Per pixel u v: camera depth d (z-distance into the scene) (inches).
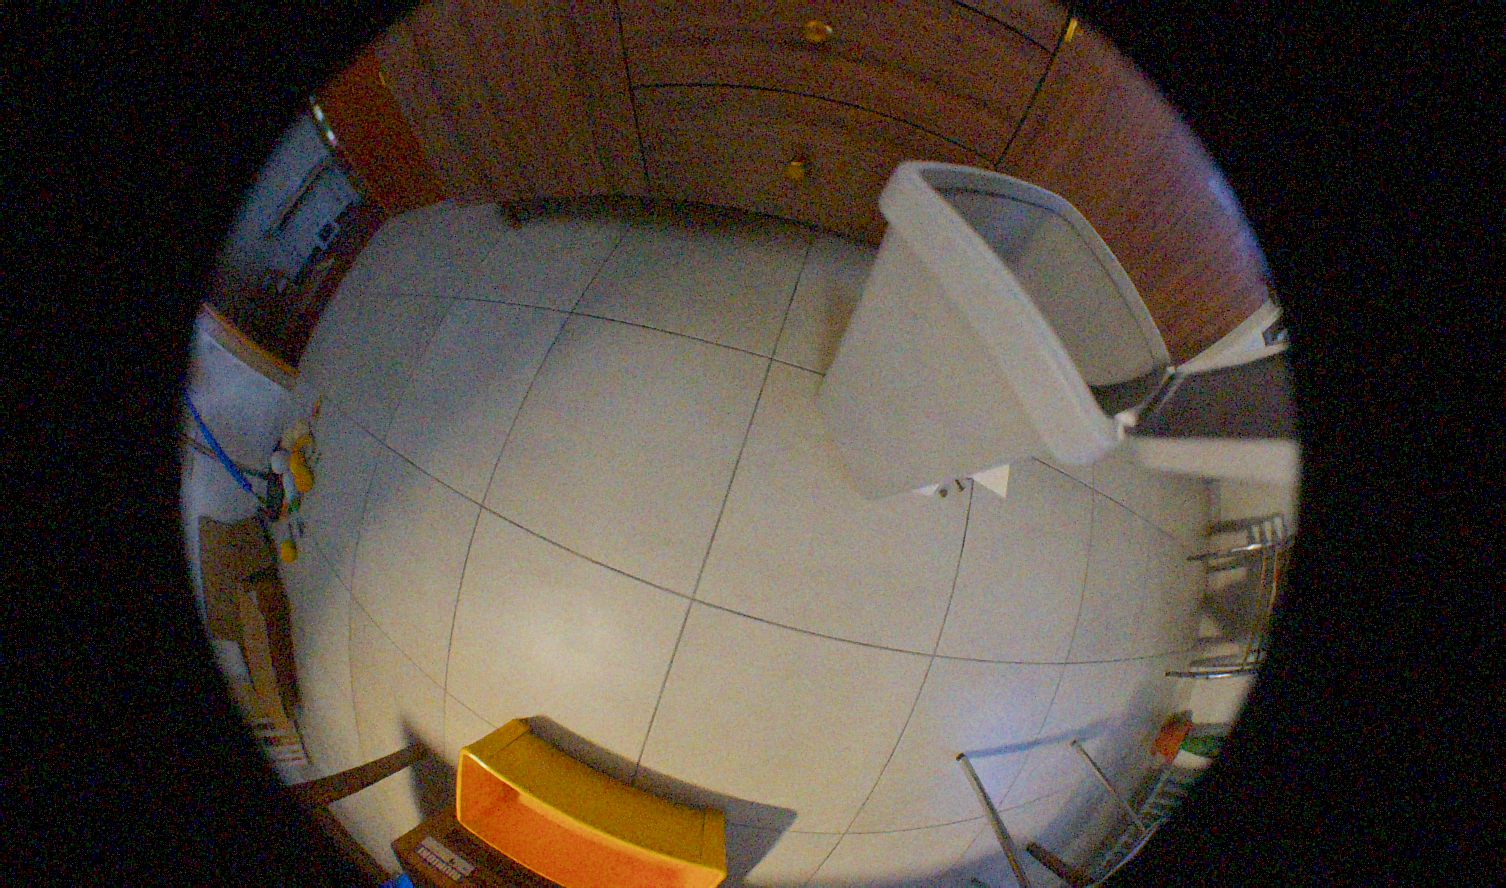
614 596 18.69
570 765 14.51
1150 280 7.91
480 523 19.45
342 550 17.91
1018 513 20.14
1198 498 20.30
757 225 26.04
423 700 15.39
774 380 22.17
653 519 19.88
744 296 23.87
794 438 21.22
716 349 22.68
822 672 17.73
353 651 15.34
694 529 19.78
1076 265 8.88
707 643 18.15
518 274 24.84
